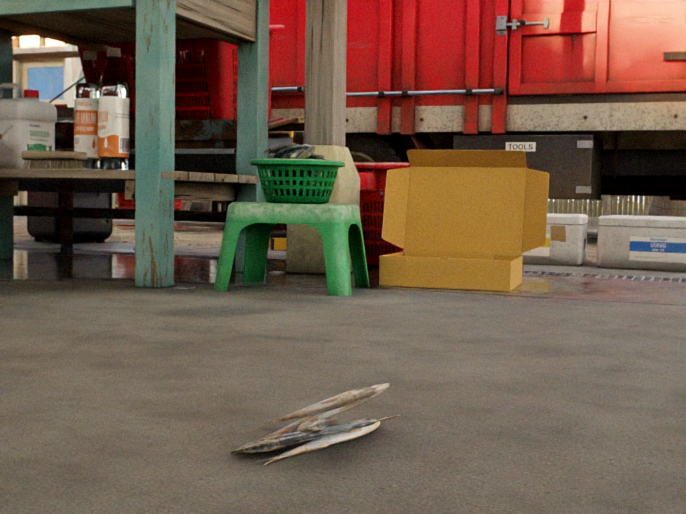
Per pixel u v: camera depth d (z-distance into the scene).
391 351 1.292
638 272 2.826
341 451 0.781
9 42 2.856
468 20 4.651
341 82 2.576
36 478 0.692
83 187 3.244
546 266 3.008
